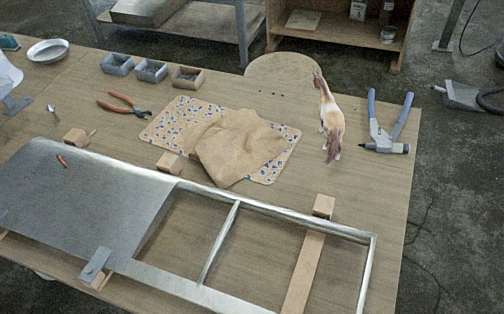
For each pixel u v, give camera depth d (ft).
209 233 2.657
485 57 8.202
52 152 3.078
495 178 5.977
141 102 3.733
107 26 10.324
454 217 5.544
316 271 2.413
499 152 6.338
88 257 2.459
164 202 2.674
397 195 2.772
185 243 2.615
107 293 2.404
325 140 3.206
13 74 4.067
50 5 11.494
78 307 4.992
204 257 2.532
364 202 2.749
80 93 3.904
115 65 4.185
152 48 9.376
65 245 2.530
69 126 3.554
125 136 3.407
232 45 9.224
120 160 3.005
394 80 7.860
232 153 3.112
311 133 3.276
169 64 4.166
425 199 5.793
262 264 2.470
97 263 2.393
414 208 5.695
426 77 7.858
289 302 2.250
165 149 3.259
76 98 3.849
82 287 2.443
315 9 9.142
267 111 3.514
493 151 6.361
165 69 3.963
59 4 11.500
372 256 2.273
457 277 4.931
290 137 3.248
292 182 2.920
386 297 2.271
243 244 2.580
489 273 4.940
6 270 5.436
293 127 3.342
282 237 2.597
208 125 3.362
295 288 2.306
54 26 10.531
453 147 6.482
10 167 2.999
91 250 2.486
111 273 2.483
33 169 2.966
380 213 2.676
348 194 2.807
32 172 2.932
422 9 9.824
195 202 2.850
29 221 2.676
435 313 4.643
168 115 3.557
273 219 2.701
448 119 6.960
